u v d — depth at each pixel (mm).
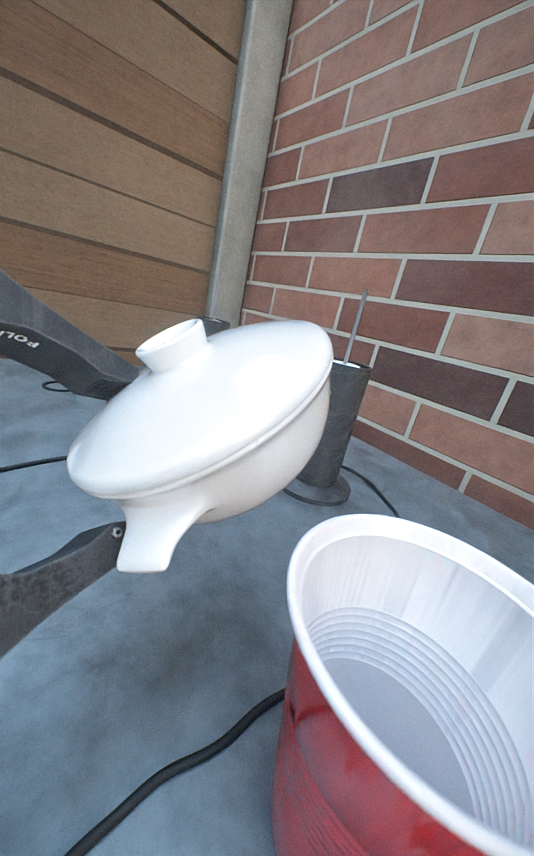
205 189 782
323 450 360
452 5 480
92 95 603
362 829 75
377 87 578
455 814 54
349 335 655
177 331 162
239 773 143
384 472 483
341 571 134
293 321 170
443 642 132
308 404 119
